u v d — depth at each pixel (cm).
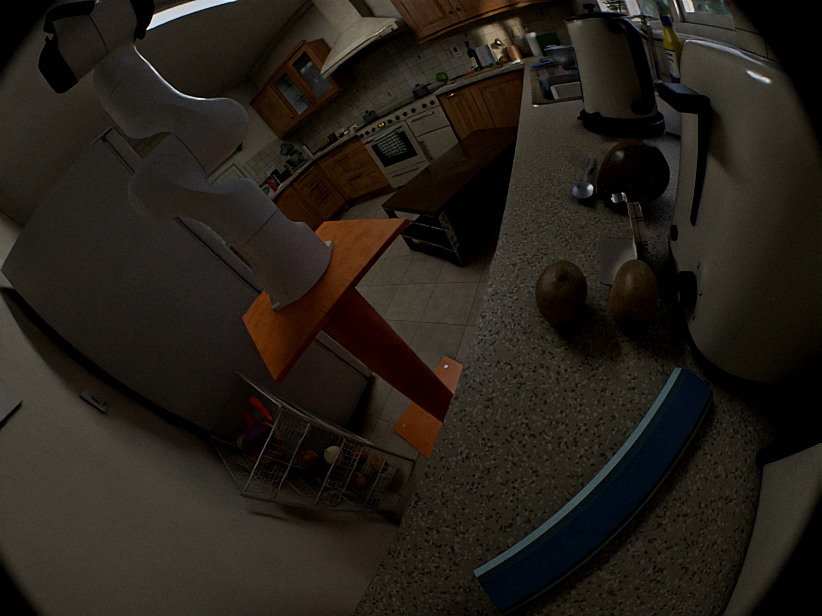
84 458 19.6
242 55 172.9
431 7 115.3
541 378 17.6
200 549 24.8
